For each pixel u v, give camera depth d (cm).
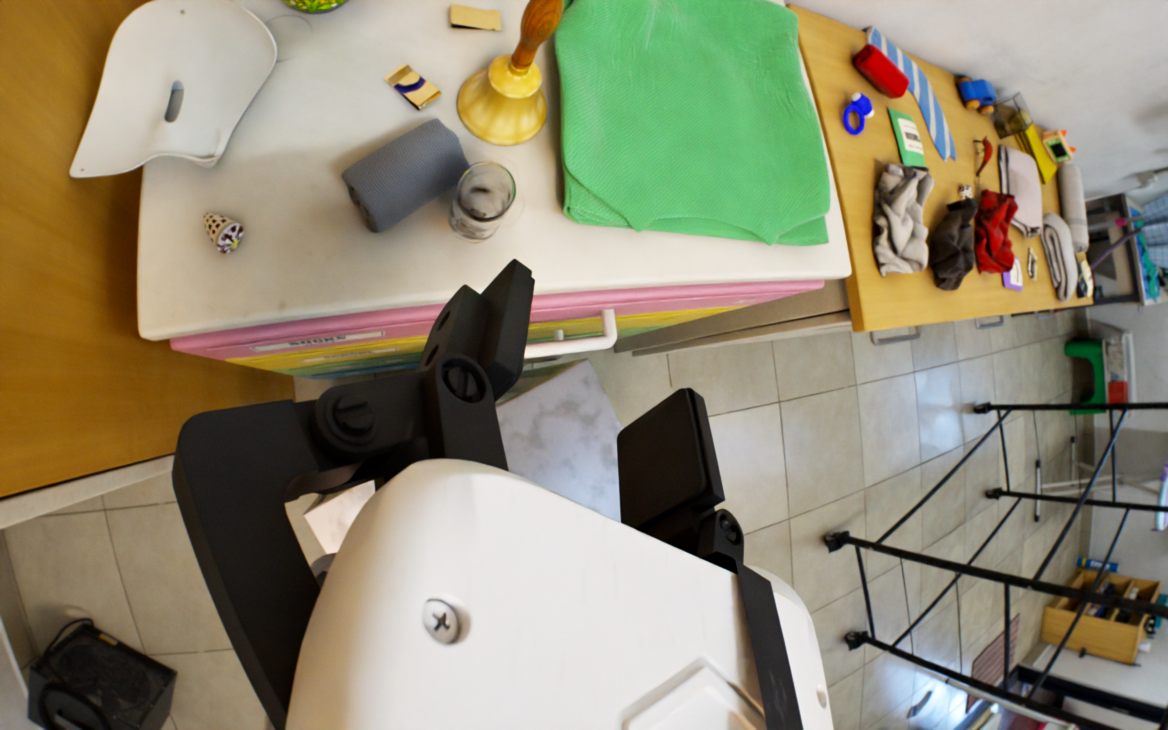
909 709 196.4
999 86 86.5
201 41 27.7
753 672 7.5
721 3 48.3
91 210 27.8
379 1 37.7
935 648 203.2
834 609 173.7
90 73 24.3
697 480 13.0
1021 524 240.5
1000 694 112.4
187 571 97.0
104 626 84.9
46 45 17.6
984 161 78.6
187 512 5.4
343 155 36.8
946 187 75.1
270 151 34.4
